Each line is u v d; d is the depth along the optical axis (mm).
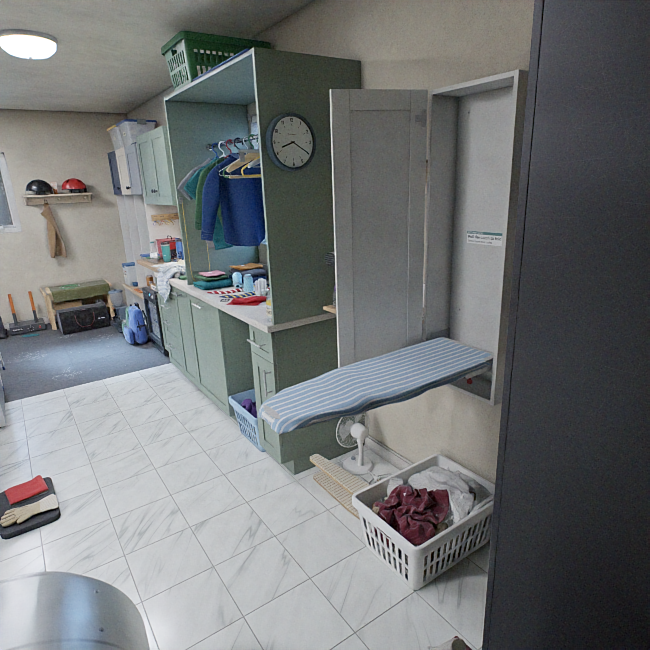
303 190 2269
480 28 1736
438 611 1790
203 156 3225
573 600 963
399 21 2042
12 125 5310
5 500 2492
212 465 2784
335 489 2489
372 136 1760
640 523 819
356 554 2078
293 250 2313
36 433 3242
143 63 3585
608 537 873
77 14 2534
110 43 3060
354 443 2872
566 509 935
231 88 2726
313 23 2528
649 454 784
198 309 3262
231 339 3017
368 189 1813
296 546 2139
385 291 1950
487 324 1963
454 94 1801
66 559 2120
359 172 1786
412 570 1832
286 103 2121
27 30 2742
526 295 914
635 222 732
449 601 1830
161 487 2600
